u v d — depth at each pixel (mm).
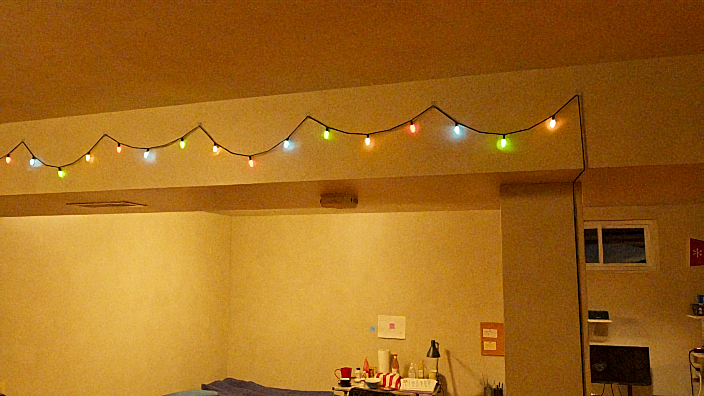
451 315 4897
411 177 1466
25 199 2011
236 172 1610
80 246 3645
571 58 1304
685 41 1197
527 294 1532
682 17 1080
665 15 1073
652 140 1275
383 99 1496
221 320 5433
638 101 1295
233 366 5494
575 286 1496
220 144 1639
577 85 1343
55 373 3400
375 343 5078
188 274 4892
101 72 1413
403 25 1131
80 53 1284
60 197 1945
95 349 3745
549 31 1154
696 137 1247
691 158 1245
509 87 1394
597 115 1320
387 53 1282
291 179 1551
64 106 1720
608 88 1320
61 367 3449
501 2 1028
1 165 1909
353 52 1277
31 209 2389
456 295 4906
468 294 4875
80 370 3604
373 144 1488
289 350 5331
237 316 5550
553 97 1357
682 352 4304
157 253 4462
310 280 5355
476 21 1110
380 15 1086
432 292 4975
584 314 1480
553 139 1345
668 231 4444
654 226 4563
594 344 4508
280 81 1482
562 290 1505
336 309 5236
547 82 1366
